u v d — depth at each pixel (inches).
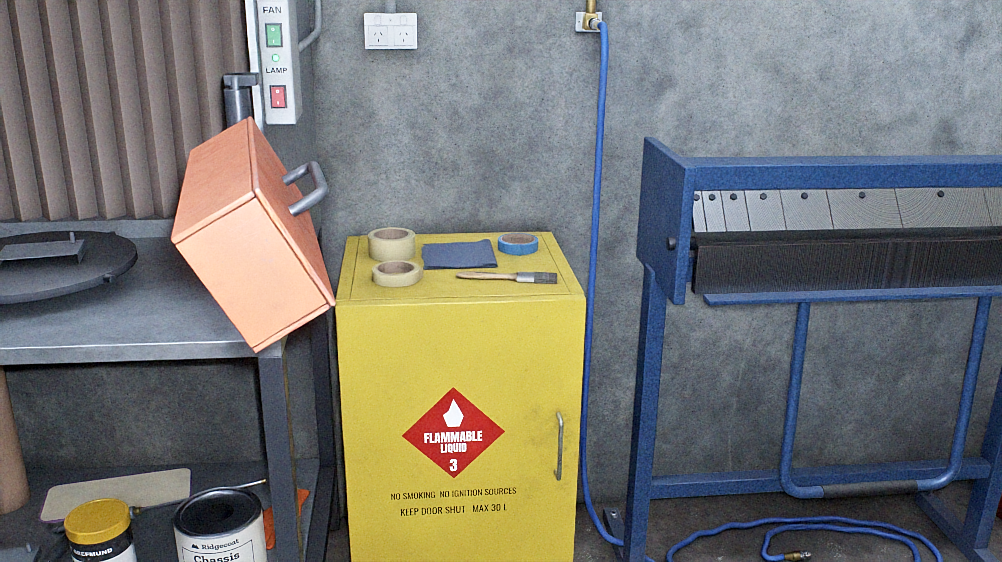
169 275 65.43
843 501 98.08
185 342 54.19
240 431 89.84
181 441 89.53
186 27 69.91
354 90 79.11
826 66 82.91
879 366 95.25
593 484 96.63
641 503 81.04
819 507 96.98
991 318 94.66
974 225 70.01
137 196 73.46
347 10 76.64
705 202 68.50
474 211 84.27
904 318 93.47
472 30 78.36
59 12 68.20
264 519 79.64
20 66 69.30
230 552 66.33
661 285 71.23
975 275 70.45
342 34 77.30
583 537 91.71
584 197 84.94
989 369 96.96
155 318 57.67
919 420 98.34
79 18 67.84
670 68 81.43
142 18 68.47
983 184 71.67
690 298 89.93
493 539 75.48
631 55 80.63
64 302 60.13
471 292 69.29
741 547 90.28
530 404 71.22
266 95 50.25
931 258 69.48
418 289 69.79
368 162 81.54
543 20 78.71
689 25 80.22
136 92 71.36
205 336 55.05
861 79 83.71
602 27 72.62
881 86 84.17
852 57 82.86
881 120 85.38
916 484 74.86
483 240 80.61
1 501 79.55
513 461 72.94
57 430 87.66
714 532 91.89
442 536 74.82
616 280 88.36
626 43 80.20
